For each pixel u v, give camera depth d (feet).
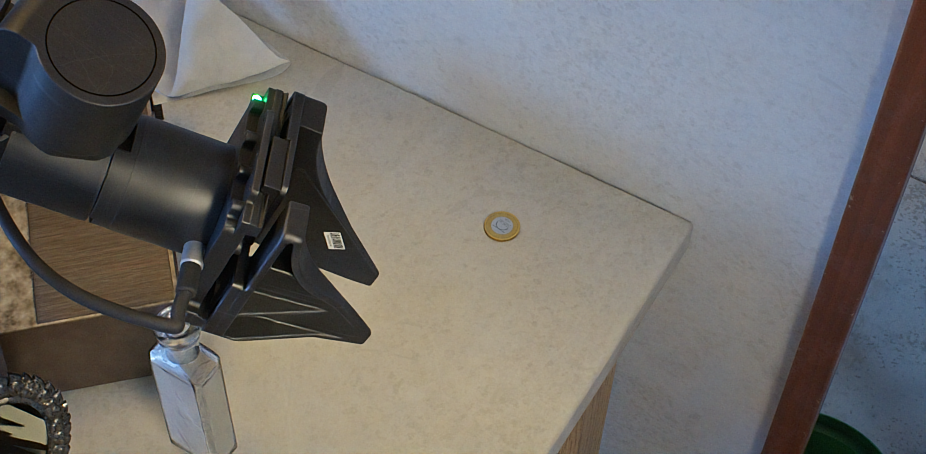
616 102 3.662
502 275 3.687
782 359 4.049
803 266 3.742
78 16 2.108
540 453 3.404
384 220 3.764
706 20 3.326
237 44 3.921
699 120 3.562
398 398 3.467
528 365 3.540
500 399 3.482
